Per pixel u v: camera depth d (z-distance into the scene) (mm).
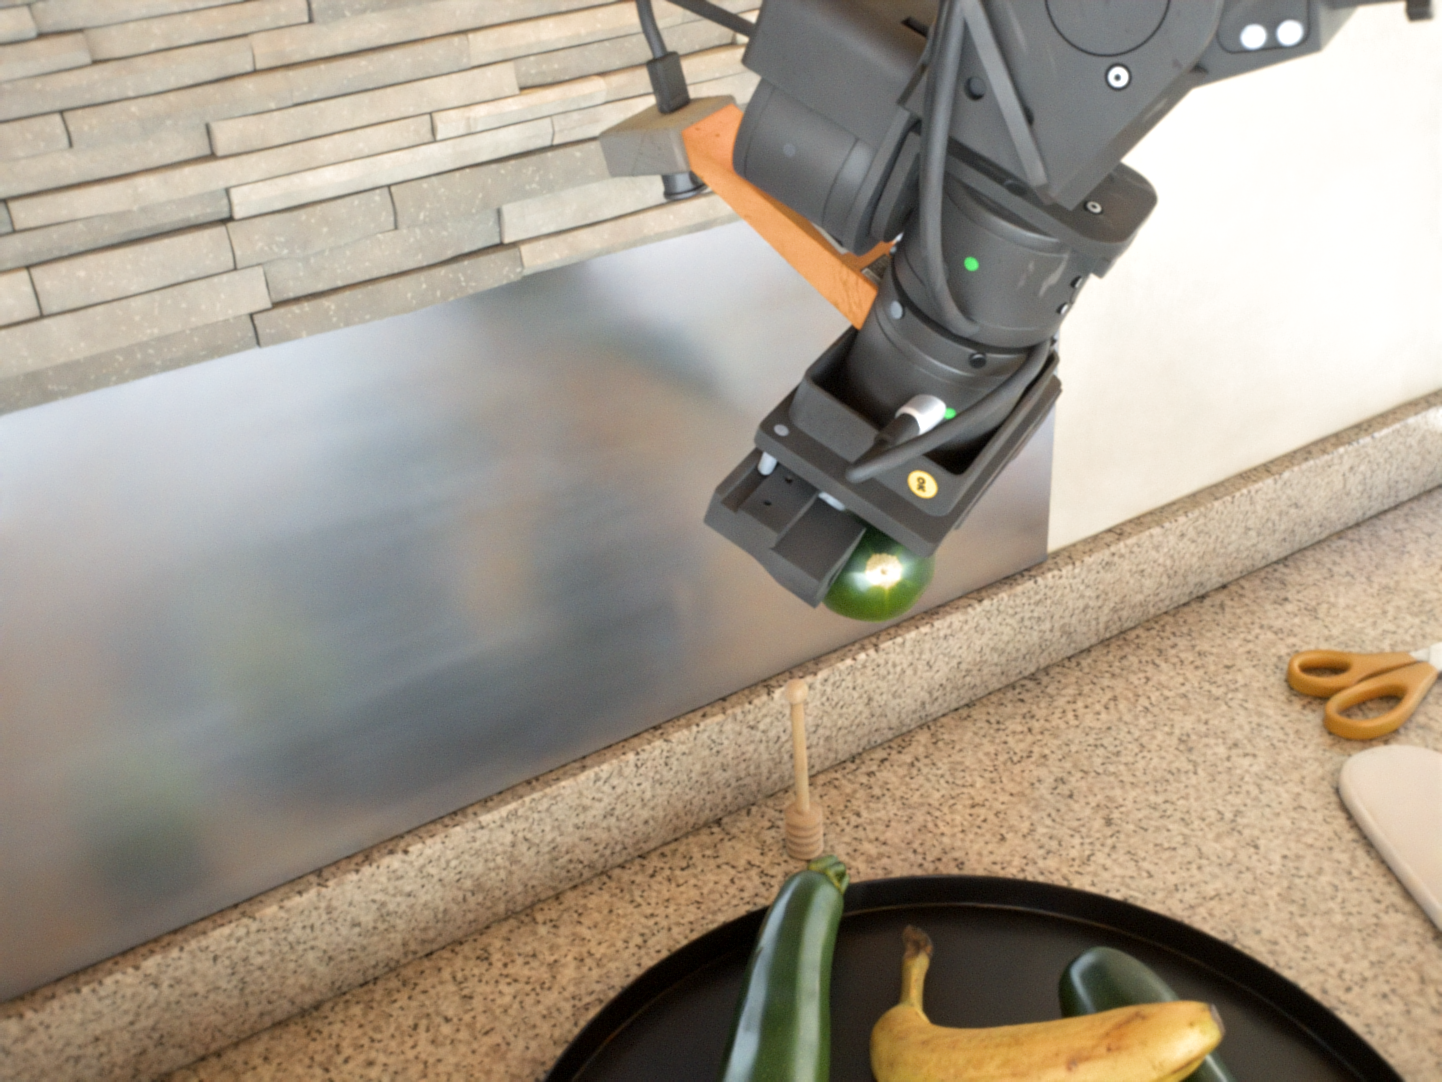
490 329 666
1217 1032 621
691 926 789
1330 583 1021
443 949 785
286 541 656
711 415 750
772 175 470
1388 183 972
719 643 816
